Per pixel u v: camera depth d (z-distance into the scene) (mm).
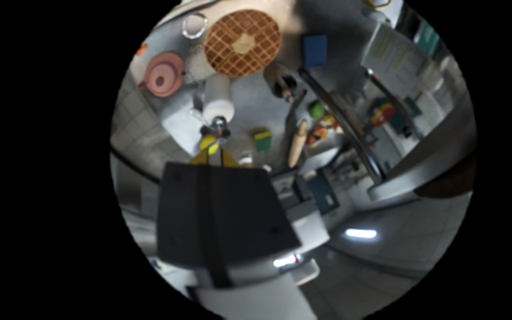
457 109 96
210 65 207
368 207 4367
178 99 234
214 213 63
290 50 277
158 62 107
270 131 562
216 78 236
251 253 54
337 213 5133
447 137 78
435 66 641
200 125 351
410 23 461
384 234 2022
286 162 974
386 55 283
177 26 85
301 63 327
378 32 247
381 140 3301
